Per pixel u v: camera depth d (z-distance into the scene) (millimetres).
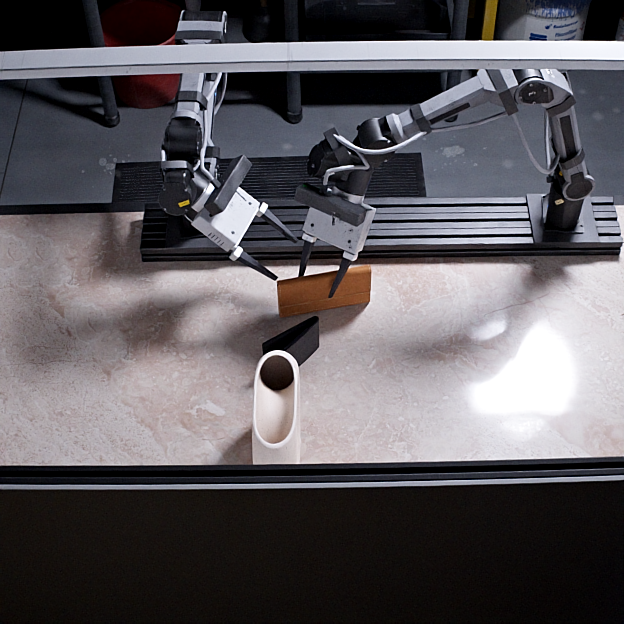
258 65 1316
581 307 2110
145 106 3466
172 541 1075
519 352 2049
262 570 1130
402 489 996
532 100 1860
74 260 2190
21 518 1036
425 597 1193
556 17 3341
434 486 993
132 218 2255
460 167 3312
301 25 3367
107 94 3320
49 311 2115
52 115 3467
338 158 1918
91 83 3554
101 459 1921
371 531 1062
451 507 1025
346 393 2000
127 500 1007
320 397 1995
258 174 3291
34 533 1062
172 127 1929
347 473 1006
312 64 1316
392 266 2174
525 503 1022
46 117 3462
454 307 2113
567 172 2027
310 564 1120
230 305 2120
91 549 1090
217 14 2058
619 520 1056
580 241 2148
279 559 1110
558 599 1208
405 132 1899
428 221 2198
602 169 3306
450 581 1160
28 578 1147
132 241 2218
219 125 3428
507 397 1991
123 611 1217
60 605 1205
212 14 2058
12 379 2022
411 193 3246
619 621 1268
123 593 1177
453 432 1949
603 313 2101
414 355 2048
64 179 3299
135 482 996
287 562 1115
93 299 2131
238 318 2102
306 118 3442
